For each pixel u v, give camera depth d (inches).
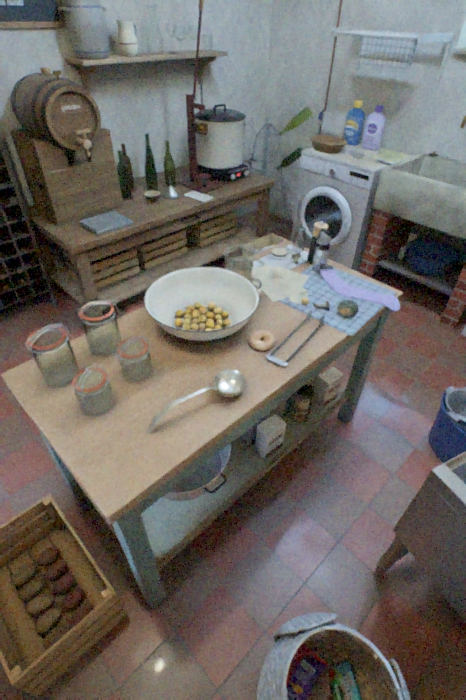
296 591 57.18
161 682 49.22
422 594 57.20
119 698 48.00
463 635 53.54
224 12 111.01
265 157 135.50
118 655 51.16
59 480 69.56
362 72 110.54
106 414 41.63
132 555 41.97
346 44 110.18
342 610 55.49
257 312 55.81
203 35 110.05
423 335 102.41
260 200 121.80
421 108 104.18
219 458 64.62
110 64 97.22
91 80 96.03
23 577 55.83
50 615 52.56
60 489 68.29
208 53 104.52
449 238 114.22
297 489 69.27
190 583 57.69
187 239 126.14
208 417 41.64
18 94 81.19
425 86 101.27
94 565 50.69
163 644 52.13
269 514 65.77
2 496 67.09
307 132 131.29
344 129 115.39
